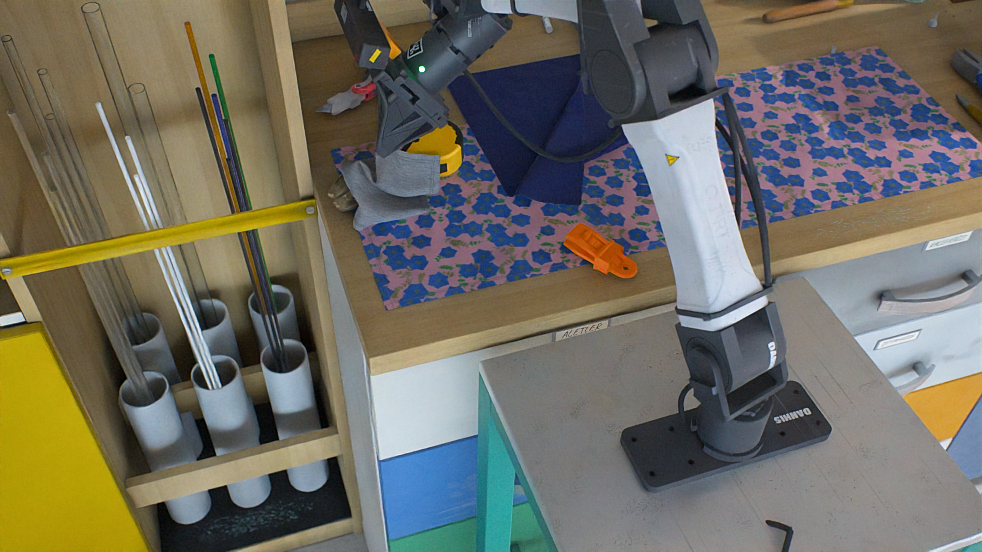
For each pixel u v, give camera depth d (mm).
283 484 1784
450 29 1007
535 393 965
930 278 1258
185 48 1329
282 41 1025
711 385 841
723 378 835
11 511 1392
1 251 1098
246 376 1637
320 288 1303
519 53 1363
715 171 804
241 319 1731
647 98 769
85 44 1280
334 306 1274
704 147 794
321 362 1590
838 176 1181
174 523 1724
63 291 1351
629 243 1092
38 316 1182
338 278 1114
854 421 947
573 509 874
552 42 1384
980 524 870
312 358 1663
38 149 1366
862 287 1220
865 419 949
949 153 1216
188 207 1520
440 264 1064
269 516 1737
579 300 1031
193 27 1311
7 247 1097
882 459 917
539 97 1286
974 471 1798
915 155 1212
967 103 1279
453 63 1019
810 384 979
